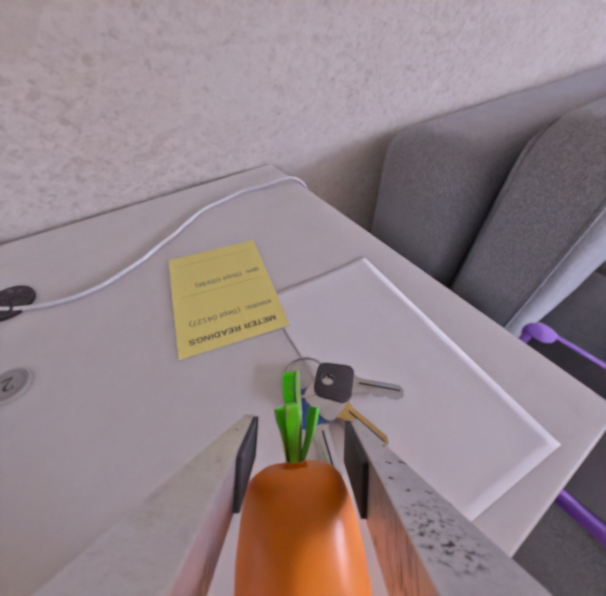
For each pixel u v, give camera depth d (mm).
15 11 215
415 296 224
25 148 261
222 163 370
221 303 221
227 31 292
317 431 157
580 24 625
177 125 317
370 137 483
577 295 660
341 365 177
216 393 174
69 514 136
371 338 198
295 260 254
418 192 435
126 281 239
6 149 255
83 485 144
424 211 440
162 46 272
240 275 241
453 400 169
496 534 129
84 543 129
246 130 362
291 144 409
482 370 181
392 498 64
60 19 229
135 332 205
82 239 279
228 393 174
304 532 81
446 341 195
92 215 323
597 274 712
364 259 252
